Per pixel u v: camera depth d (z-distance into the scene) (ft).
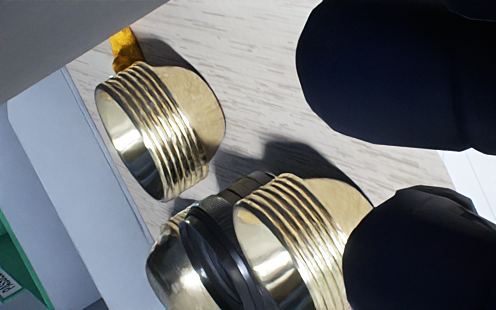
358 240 0.342
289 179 2.054
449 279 0.325
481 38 0.307
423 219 0.334
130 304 3.449
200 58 2.418
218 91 2.426
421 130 0.319
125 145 2.546
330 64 0.323
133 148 2.546
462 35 0.309
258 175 2.329
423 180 1.873
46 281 4.229
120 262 3.424
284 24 2.012
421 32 0.313
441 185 1.832
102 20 1.125
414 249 0.331
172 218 2.880
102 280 3.413
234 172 2.588
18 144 4.141
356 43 0.319
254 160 2.451
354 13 0.322
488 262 0.323
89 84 3.201
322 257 1.979
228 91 2.380
